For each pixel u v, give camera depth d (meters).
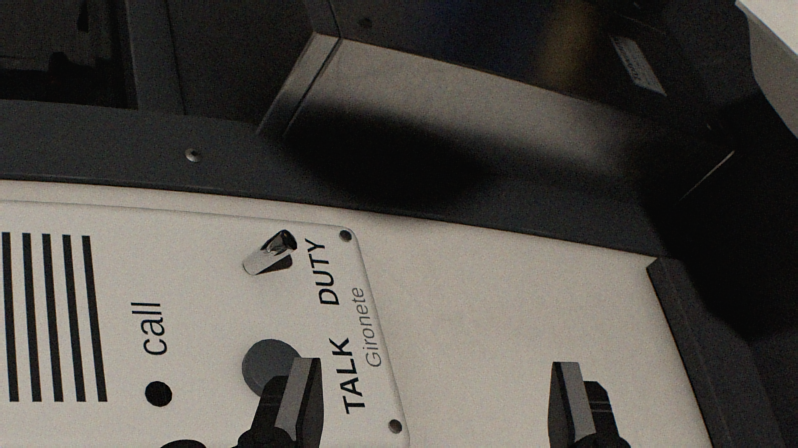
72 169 0.382
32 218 0.328
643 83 0.483
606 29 0.497
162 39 0.549
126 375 0.316
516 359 0.446
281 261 0.365
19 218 0.326
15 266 0.317
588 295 0.493
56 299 0.318
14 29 10.590
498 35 0.435
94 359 0.314
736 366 0.502
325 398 0.345
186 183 0.404
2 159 0.370
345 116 0.432
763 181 0.497
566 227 0.503
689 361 0.498
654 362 0.493
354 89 0.414
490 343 0.443
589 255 0.509
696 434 0.483
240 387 0.333
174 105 0.527
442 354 0.427
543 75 0.435
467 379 0.427
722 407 0.479
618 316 0.496
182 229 0.353
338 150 0.453
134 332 0.325
